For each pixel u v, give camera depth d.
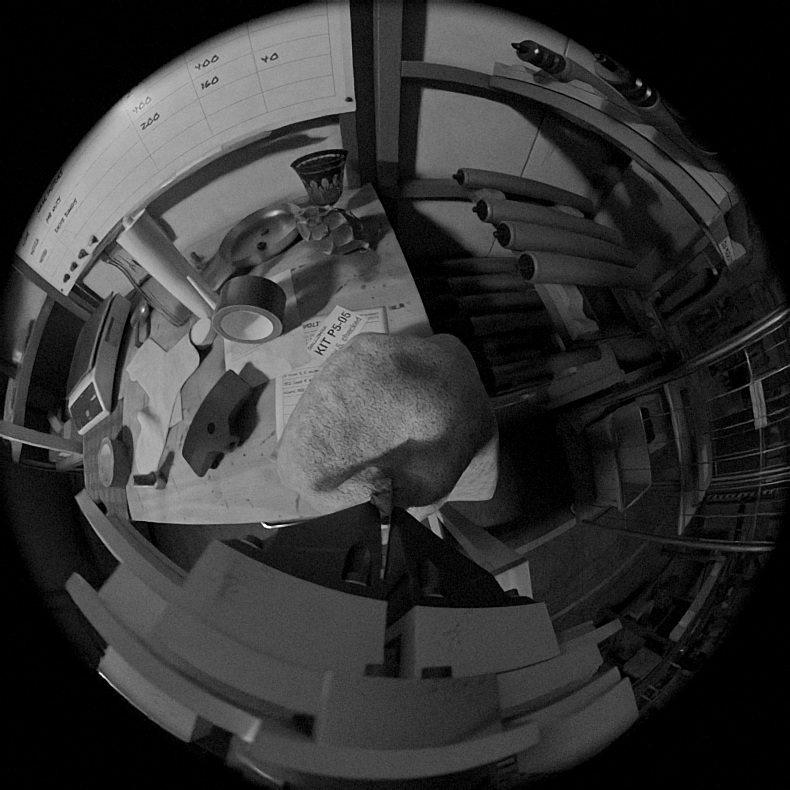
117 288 0.313
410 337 0.139
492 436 0.182
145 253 0.134
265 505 0.248
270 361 0.288
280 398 0.277
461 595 0.050
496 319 0.588
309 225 0.246
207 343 0.289
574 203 0.357
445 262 0.632
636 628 0.432
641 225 0.447
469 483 0.232
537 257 0.255
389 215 0.479
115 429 0.257
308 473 0.117
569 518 1.075
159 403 0.267
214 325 0.228
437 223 0.581
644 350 0.779
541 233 0.275
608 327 1.011
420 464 0.129
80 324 0.269
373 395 0.131
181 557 0.954
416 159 0.359
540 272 0.262
